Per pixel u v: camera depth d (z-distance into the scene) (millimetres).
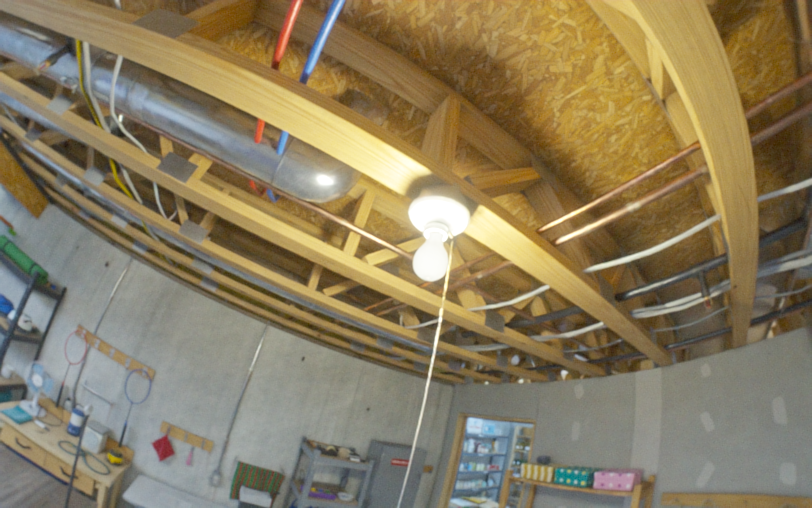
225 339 1953
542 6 424
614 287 775
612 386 1403
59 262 1375
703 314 1177
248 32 616
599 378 1519
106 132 613
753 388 561
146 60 359
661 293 1143
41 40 312
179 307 1854
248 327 2077
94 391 1214
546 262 620
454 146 557
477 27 515
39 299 1183
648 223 817
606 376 1479
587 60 486
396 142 472
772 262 340
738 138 203
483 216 548
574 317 1539
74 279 1427
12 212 1143
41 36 308
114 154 654
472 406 2420
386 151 470
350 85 730
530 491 1418
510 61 562
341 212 1276
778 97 134
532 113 660
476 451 3947
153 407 1473
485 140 740
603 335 1663
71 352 1242
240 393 1852
